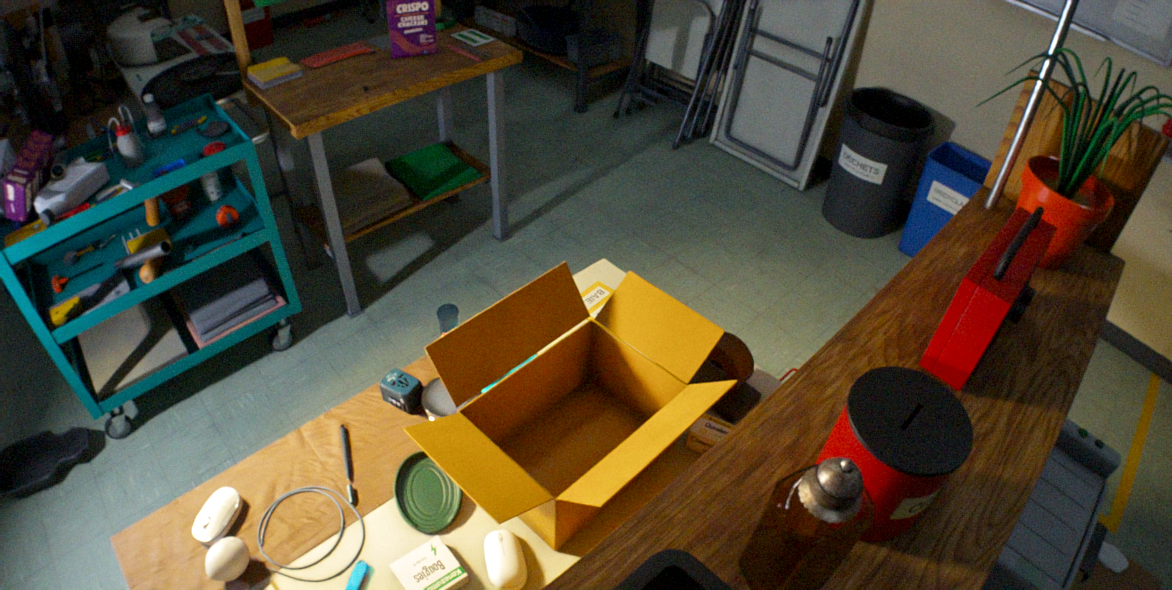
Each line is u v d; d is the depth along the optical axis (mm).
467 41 2293
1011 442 563
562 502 907
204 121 1914
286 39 4629
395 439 1141
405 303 2482
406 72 2081
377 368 2234
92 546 1624
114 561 1602
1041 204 725
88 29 2307
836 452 479
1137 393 2241
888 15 2644
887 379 482
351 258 2670
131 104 3836
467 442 936
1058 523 839
